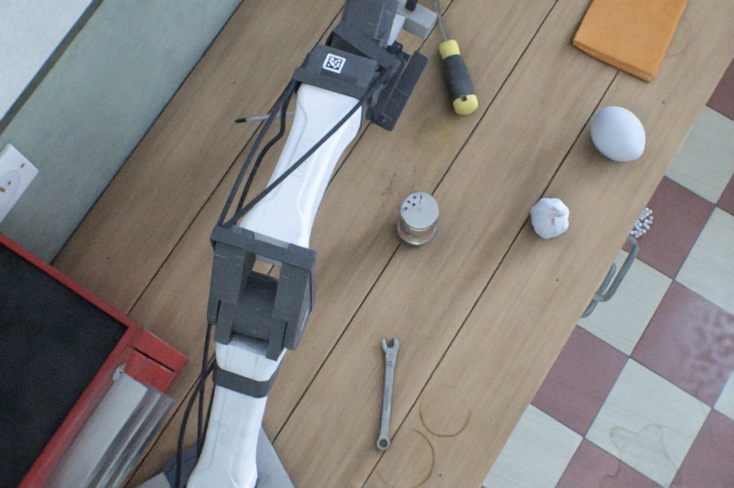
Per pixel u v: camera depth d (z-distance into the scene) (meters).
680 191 2.203
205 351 1.073
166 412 1.129
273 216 0.903
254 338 0.967
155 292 1.257
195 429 1.214
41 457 0.943
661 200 2.198
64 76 1.041
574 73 1.328
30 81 0.987
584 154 1.299
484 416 1.216
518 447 2.067
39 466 0.941
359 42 1.026
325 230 1.276
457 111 1.295
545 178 1.291
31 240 1.184
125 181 1.294
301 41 1.341
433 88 1.323
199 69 1.332
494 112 1.314
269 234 0.894
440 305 1.251
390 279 1.259
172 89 1.313
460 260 1.265
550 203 1.242
